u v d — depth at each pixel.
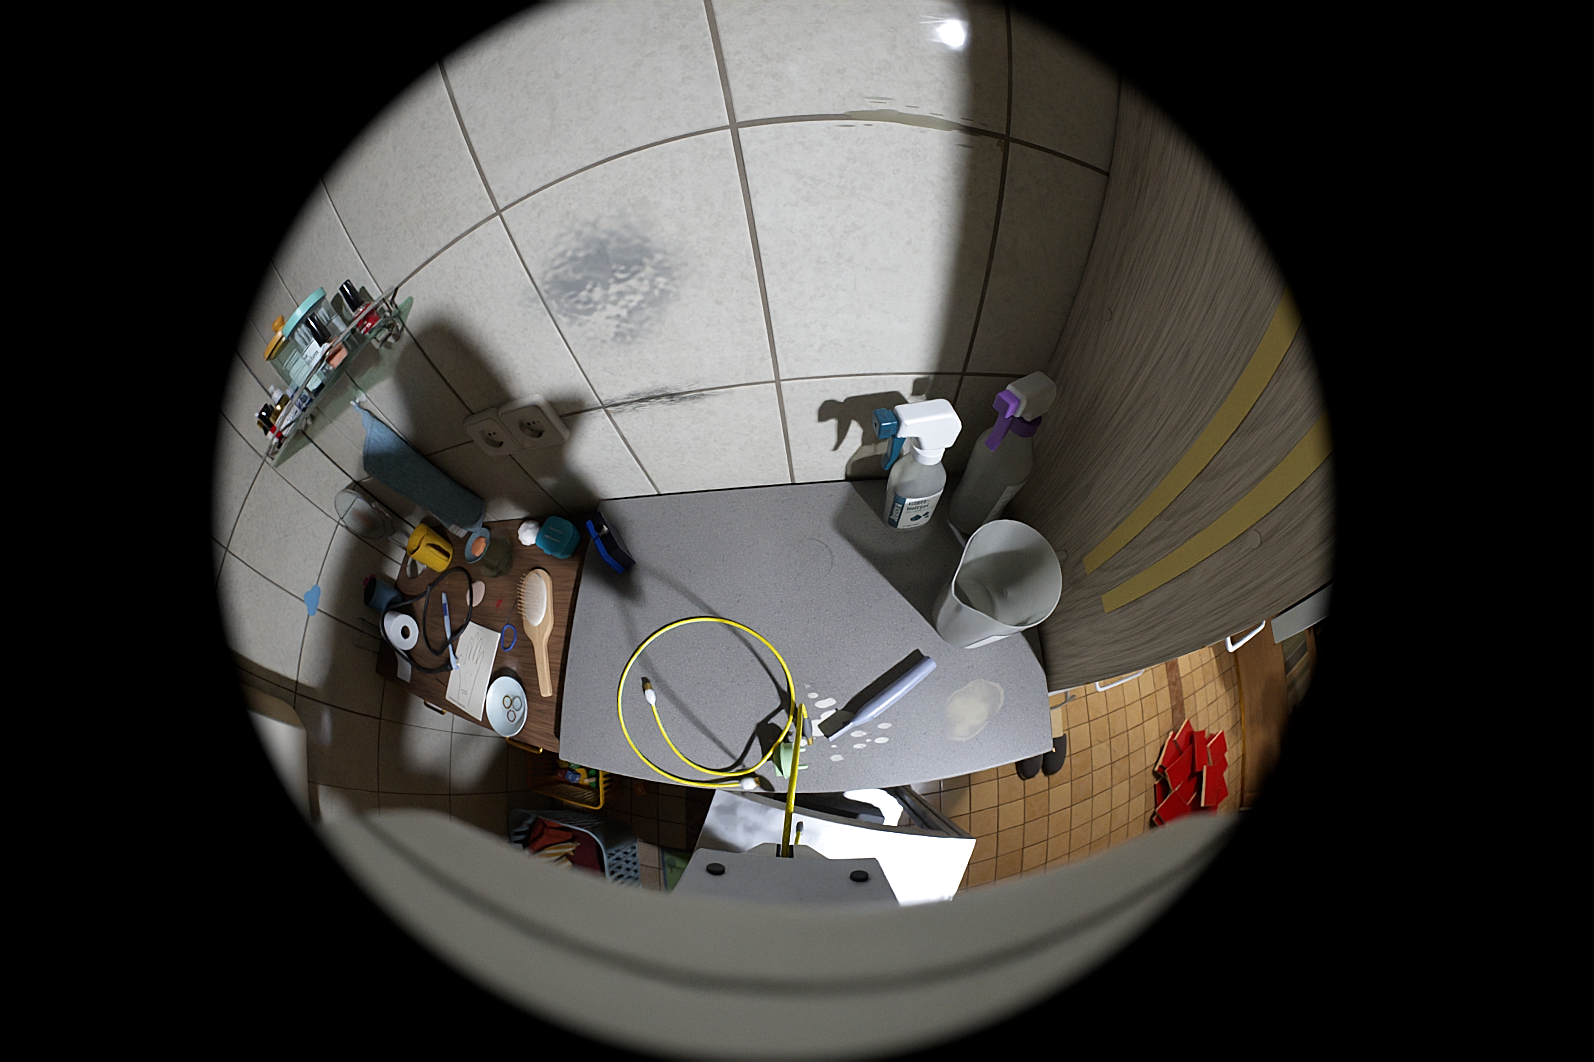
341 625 0.387
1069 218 0.174
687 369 0.351
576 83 0.100
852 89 0.125
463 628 0.481
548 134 0.131
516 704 0.416
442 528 0.631
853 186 0.194
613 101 0.122
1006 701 0.325
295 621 0.259
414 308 0.222
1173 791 0.505
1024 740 0.296
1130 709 0.815
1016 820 0.740
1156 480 0.182
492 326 0.272
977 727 0.318
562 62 0.080
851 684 0.368
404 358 0.270
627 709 0.377
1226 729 0.540
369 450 0.318
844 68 0.111
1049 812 0.718
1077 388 0.272
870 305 0.287
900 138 0.155
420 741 0.518
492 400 0.358
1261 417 0.071
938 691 0.348
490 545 0.582
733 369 0.354
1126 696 0.847
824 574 0.439
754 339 0.323
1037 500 0.378
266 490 0.211
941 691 0.347
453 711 0.411
